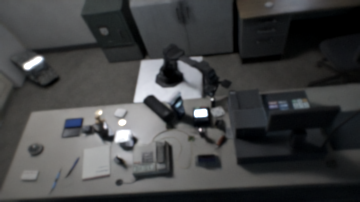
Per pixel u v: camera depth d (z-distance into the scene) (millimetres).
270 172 1366
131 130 1635
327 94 1604
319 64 2827
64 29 3330
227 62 3113
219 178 1383
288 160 1375
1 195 1488
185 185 1384
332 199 1732
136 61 3331
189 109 1672
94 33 2928
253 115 1347
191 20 2718
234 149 1455
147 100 1659
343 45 2398
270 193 1560
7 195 1484
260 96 1509
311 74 2843
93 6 2771
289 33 3269
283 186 1432
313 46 3085
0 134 2914
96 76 3264
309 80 2799
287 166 1373
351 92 1590
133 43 3066
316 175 1327
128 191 1405
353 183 1401
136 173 1418
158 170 1421
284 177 1342
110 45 3086
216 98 1696
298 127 1230
